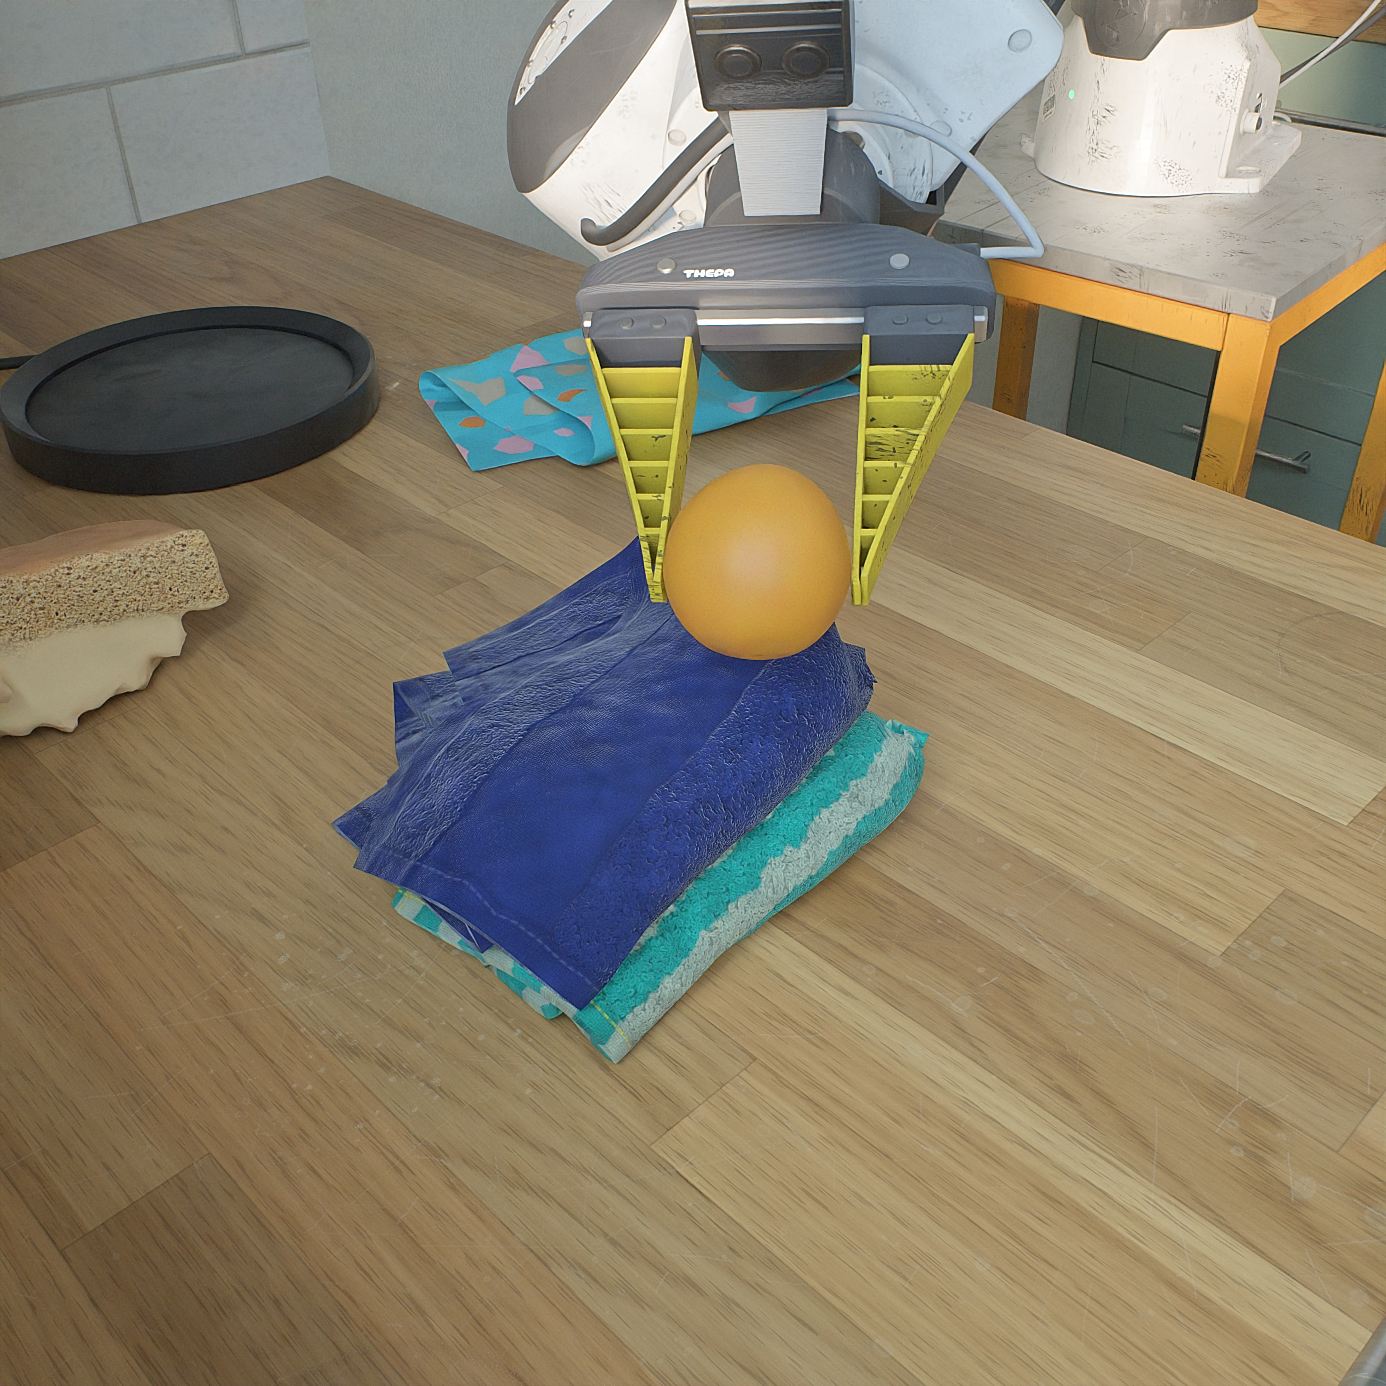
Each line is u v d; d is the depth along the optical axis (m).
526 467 0.678
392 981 0.416
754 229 0.439
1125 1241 0.343
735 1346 0.324
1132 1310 0.329
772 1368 0.320
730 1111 0.376
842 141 0.444
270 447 0.667
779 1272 0.339
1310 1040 0.392
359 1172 0.363
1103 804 0.473
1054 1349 0.322
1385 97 1.550
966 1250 0.342
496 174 1.185
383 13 1.058
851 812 0.436
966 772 0.488
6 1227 0.353
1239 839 0.458
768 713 0.418
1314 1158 0.361
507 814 0.394
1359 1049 0.389
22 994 0.415
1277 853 0.452
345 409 0.695
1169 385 1.887
